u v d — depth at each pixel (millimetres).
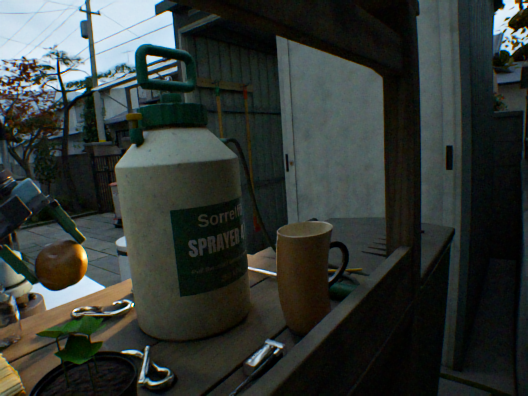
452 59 1330
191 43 2382
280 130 3286
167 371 393
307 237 429
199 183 443
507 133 2631
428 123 1440
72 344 272
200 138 470
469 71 1295
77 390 276
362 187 1670
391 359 508
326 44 303
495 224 2801
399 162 515
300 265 434
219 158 461
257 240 3068
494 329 1816
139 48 454
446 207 1453
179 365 420
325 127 1737
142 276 469
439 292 892
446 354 1553
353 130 1647
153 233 446
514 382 1435
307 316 447
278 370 263
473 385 1426
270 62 3115
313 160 1814
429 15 1353
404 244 532
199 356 436
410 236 524
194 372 405
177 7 2208
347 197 1731
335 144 1717
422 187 1501
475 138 1549
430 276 745
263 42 2990
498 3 2312
